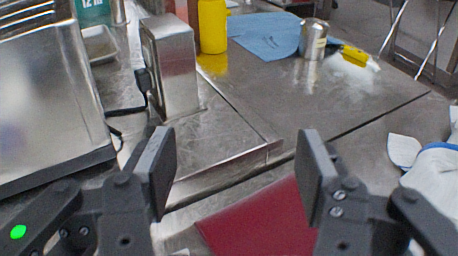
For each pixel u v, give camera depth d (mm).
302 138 118
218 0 701
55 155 360
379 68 728
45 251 348
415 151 478
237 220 387
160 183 106
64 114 336
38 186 383
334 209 76
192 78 471
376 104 603
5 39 257
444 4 2053
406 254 84
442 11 2095
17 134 317
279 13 1036
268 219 395
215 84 572
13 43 262
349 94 632
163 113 498
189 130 470
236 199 430
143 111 511
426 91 647
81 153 378
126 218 67
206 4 695
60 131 345
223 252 360
